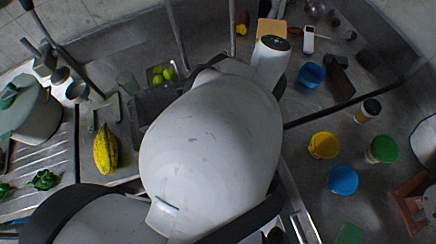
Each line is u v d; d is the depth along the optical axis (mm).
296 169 648
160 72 843
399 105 709
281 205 119
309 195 609
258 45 423
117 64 925
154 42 965
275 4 834
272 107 170
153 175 116
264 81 399
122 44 940
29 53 799
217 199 107
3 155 767
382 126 681
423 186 537
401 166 610
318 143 616
